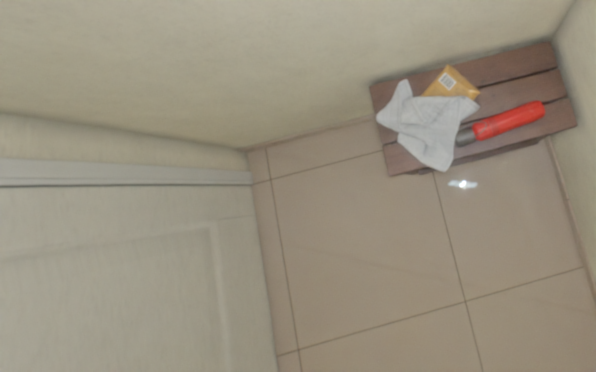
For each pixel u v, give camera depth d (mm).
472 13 740
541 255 1276
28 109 649
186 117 866
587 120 919
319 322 1225
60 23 464
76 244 699
